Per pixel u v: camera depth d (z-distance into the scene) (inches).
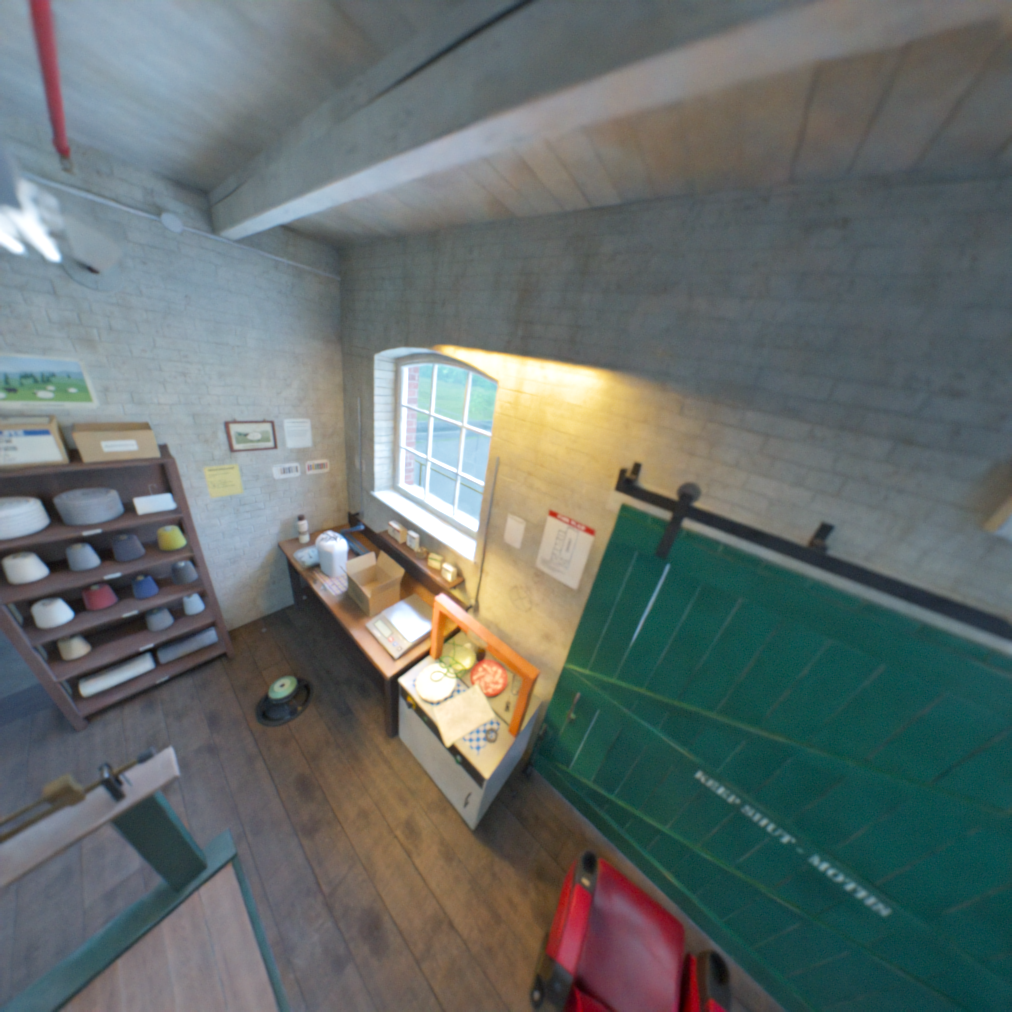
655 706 57.78
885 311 32.83
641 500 51.35
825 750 43.02
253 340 86.22
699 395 45.67
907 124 25.21
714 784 53.78
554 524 67.24
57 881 54.37
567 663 70.34
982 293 28.74
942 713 34.90
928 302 30.89
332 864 64.09
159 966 48.14
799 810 46.91
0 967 45.76
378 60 29.36
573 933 48.15
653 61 17.50
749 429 42.89
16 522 58.15
